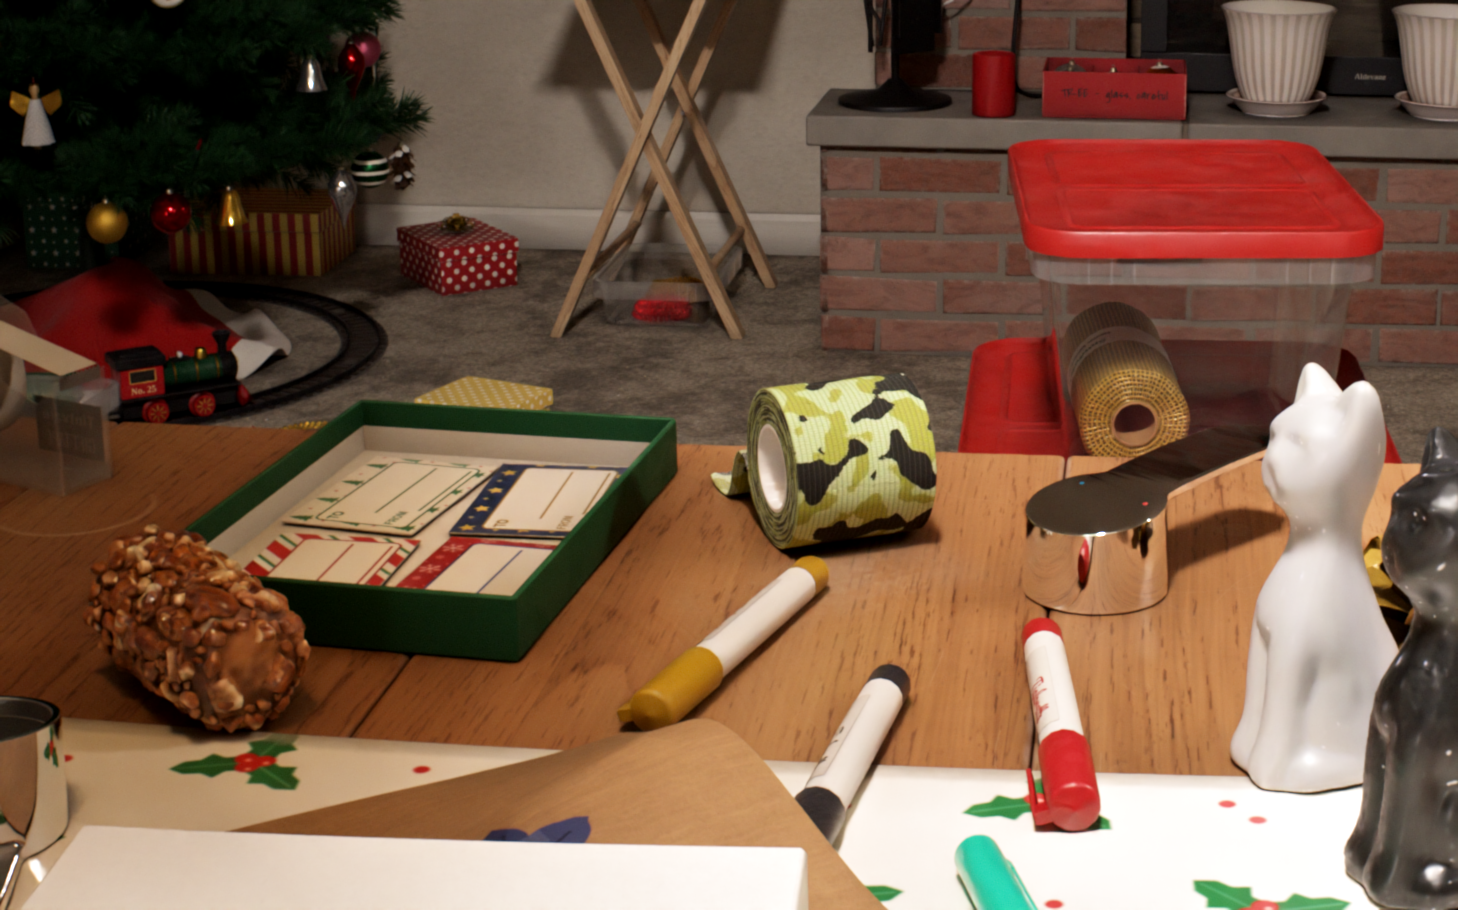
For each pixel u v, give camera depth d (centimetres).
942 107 380.9
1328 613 61.2
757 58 442.2
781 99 443.6
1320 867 57.6
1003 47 397.2
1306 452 60.6
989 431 222.8
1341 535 61.4
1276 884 56.7
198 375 335.7
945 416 348.3
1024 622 73.5
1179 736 65.3
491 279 419.1
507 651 69.3
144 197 331.1
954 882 56.7
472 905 41.7
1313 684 61.6
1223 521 83.0
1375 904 55.6
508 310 404.6
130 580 65.0
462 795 59.2
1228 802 61.2
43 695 65.6
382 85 393.7
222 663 62.4
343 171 349.1
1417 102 374.6
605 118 446.0
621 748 58.4
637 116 381.7
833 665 69.9
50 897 41.0
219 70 350.1
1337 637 61.3
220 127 354.4
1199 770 63.2
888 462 78.2
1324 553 61.4
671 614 73.5
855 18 439.8
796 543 78.4
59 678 66.8
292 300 404.8
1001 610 74.4
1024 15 396.3
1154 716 66.6
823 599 75.1
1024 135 371.6
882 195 377.2
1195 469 77.7
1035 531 74.7
